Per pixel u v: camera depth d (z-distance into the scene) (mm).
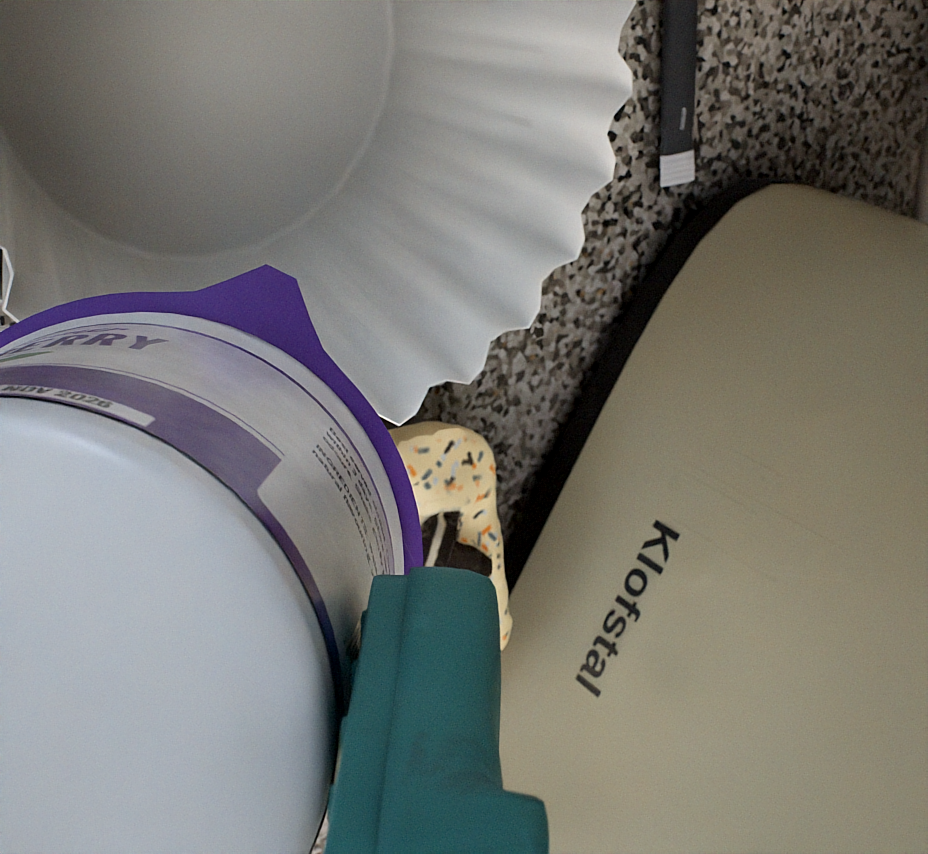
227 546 94
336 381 160
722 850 299
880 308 311
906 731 275
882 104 404
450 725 91
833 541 298
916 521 285
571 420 368
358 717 92
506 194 260
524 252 254
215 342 144
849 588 292
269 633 95
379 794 84
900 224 333
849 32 384
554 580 357
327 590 106
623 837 319
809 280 328
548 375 367
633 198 360
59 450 93
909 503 288
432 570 113
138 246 259
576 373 373
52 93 239
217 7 251
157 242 262
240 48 257
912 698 276
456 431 301
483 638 104
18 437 92
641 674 328
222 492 97
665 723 319
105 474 93
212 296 158
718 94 363
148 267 257
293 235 276
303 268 269
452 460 303
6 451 92
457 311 253
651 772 318
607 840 323
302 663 96
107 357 120
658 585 331
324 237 275
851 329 314
